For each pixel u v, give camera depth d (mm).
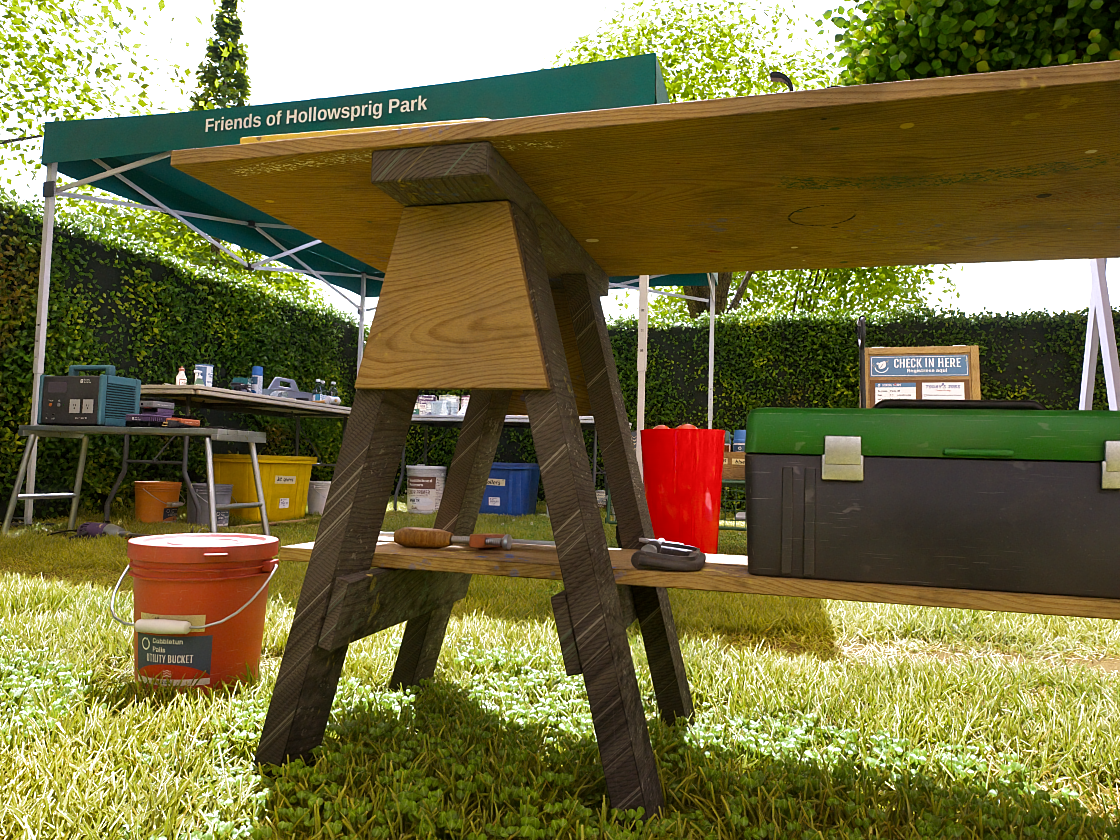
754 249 1207
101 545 2861
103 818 779
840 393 6420
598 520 928
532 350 875
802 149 828
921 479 870
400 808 791
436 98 3362
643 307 3077
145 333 4950
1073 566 828
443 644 1539
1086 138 781
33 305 4177
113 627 1629
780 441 912
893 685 1303
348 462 943
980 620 1974
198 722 1092
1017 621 2009
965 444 860
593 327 1224
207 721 1098
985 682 1430
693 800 873
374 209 1069
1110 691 1369
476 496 1318
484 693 1225
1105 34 5576
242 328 5841
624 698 847
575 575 859
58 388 3314
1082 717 1193
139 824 754
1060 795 912
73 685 1166
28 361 4205
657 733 1074
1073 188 916
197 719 1068
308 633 943
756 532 917
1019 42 5584
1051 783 981
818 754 1021
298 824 783
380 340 927
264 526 3285
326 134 937
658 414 6813
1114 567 818
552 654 1541
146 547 1272
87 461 4518
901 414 882
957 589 856
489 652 1458
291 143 886
